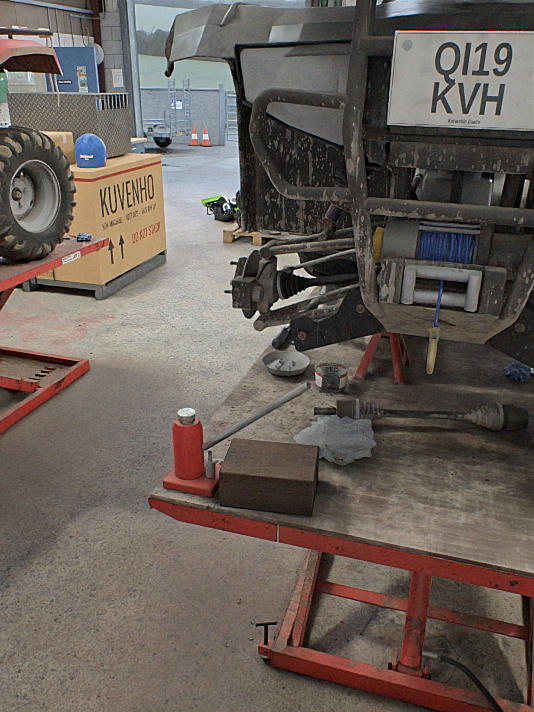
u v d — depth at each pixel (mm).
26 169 3019
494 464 1501
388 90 1071
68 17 10462
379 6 1142
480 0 1076
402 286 1053
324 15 1121
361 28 937
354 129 979
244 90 1125
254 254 1600
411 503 1360
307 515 1315
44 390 3501
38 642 2029
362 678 1859
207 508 1348
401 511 1335
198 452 1377
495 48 889
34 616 2126
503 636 2070
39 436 3184
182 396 3598
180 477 1396
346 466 1487
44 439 3158
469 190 1769
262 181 1907
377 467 1485
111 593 2224
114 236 5158
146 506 2675
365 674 1856
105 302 5073
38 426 3274
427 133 1059
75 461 2981
